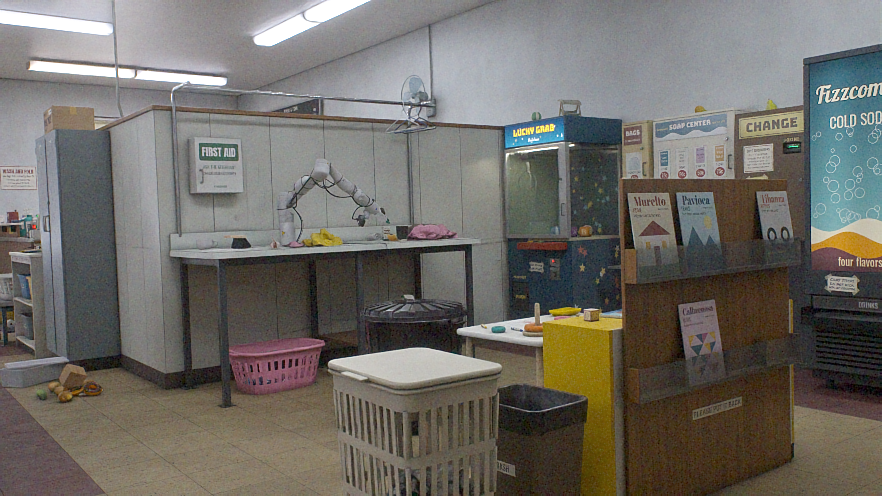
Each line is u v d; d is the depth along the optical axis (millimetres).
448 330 3593
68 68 9484
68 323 5372
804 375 4615
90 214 5446
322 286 5415
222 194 4970
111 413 4212
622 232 2450
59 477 3163
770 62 5206
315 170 4524
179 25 7968
